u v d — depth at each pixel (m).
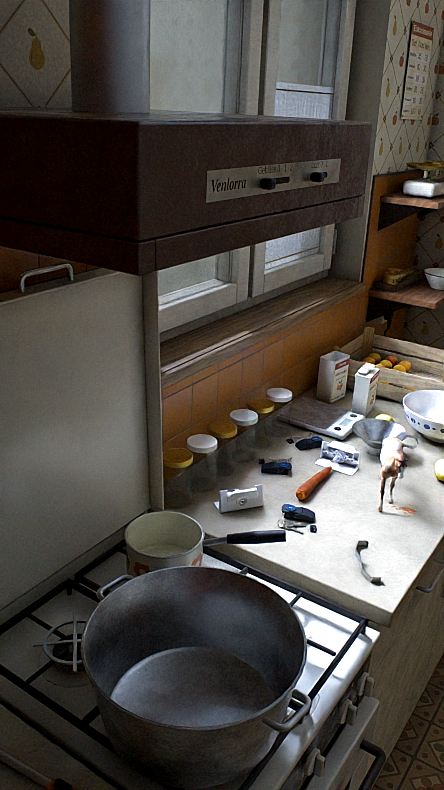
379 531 1.434
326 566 1.318
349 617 1.199
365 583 1.275
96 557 1.341
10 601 1.153
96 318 1.175
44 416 1.124
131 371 1.288
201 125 0.616
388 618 1.211
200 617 1.079
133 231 0.586
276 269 1.973
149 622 1.057
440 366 2.233
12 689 1.049
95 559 1.303
